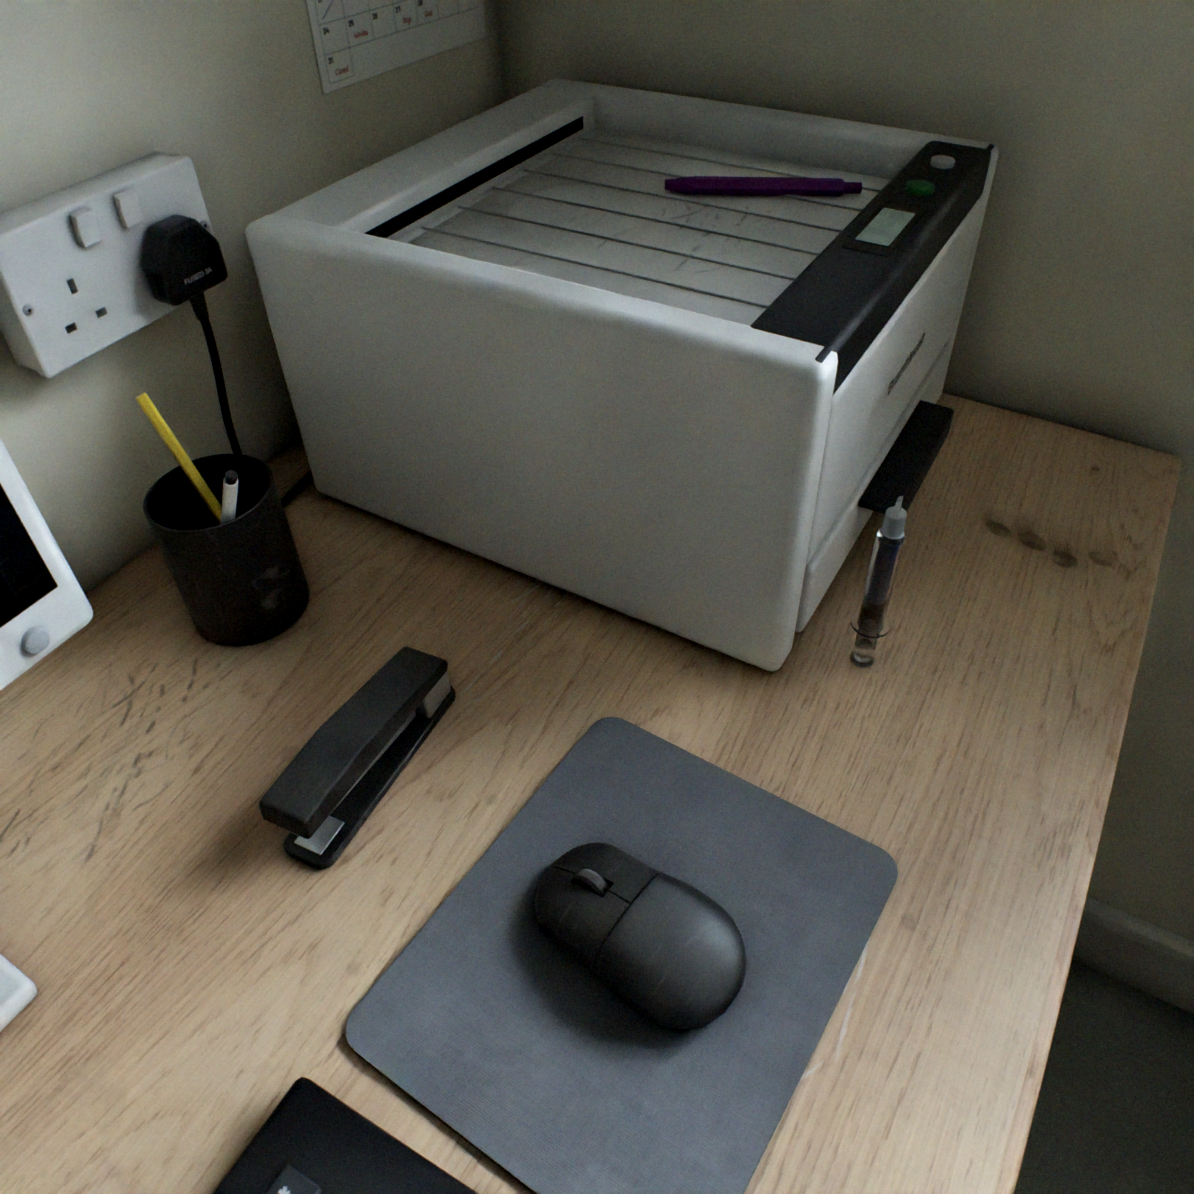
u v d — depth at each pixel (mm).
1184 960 1083
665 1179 379
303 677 594
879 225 546
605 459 536
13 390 565
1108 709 557
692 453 499
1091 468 733
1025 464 739
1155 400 738
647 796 517
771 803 512
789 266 578
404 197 616
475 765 541
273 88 654
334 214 589
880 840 497
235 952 460
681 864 486
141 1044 427
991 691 570
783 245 598
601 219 640
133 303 581
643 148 742
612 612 629
